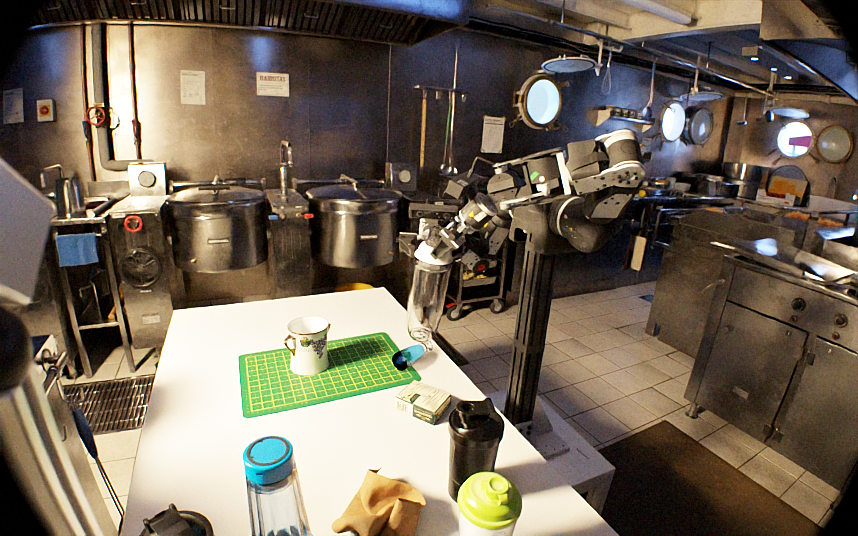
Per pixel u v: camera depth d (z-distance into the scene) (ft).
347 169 10.127
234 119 8.699
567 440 3.998
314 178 9.843
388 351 4.001
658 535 4.521
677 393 7.468
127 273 6.524
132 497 2.152
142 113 7.862
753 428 5.664
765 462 5.634
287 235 7.552
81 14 6.310
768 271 5.378
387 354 3.946
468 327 9.757
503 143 11.863
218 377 3.411
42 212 0.297
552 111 12.080
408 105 10.310
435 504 2.348
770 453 5.816
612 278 12.695
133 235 6.408
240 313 4.623
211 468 2.458
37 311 5.799
